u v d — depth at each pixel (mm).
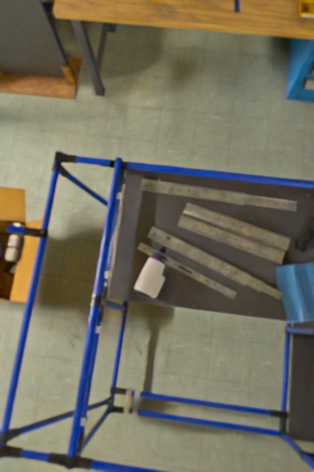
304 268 1494
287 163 2546
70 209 2529
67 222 2510
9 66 2641
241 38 2768
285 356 2152
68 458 1306
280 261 1495
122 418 2236
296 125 2604
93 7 1920
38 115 2689
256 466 2157
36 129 2666
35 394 2282
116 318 2363
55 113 2688
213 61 2735
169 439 2203
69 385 2287
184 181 1596
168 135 2621
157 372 2285
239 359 2285
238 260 1516
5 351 2343
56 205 2538
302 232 1532
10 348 2346
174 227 1555
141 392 2138
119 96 2700
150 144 2611
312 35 1862
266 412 2089
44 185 2572
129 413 2115
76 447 1324
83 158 1550
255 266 1508
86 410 1434
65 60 2510
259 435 2191
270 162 2552
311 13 1864
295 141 2578
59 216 2521
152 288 1281
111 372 2295
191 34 2790
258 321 2329
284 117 2620
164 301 1491
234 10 1887
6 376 2311
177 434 2207
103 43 2591
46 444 2220
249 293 1486
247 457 2168
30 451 1323
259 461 2162
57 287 2418
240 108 2646
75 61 2754
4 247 2482
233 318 2339
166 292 1498
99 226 2496
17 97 2726
